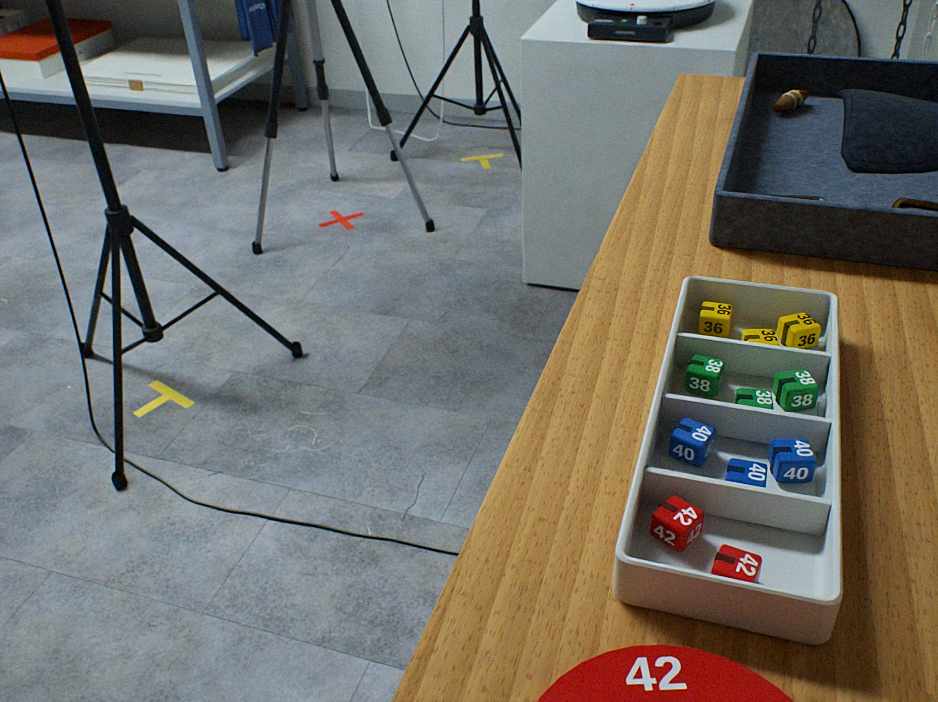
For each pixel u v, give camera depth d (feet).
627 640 1.018
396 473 5.666
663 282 1.649
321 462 5.784
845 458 1.245
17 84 10.208
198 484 5.669
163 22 11.333
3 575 5.124
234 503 5.514
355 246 8.160
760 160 2.029
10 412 6.372
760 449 1.254
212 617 4.811
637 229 1.822
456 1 9.929
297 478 5.671
